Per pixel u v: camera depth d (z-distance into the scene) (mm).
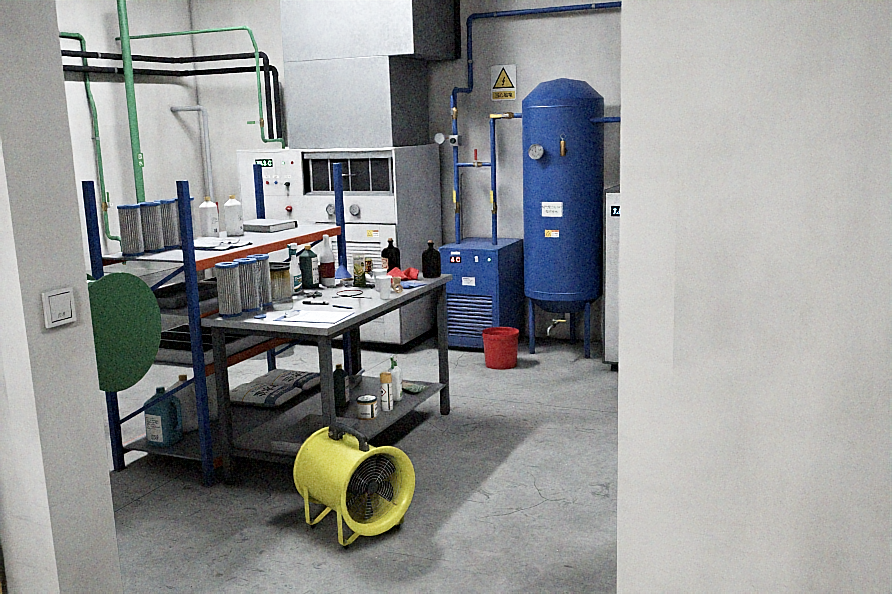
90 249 4327
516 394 5594
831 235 1308
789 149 1308
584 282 6199
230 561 3566
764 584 1452
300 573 3453
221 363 4195
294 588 3343
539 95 6029
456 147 6551
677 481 1479
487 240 6837
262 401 5066
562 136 5978
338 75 6459
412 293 4641
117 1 6677
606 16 6325
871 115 1256
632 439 1497
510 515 3897
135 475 4484
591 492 4107
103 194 6873
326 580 3394
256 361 6575
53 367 2134
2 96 1965
